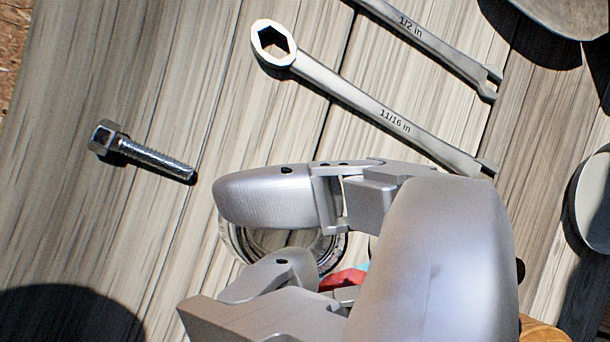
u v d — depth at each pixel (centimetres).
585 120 45.8
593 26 39.7
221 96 27.7
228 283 29.9
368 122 32.9
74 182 25.1
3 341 25.2
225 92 27.8
